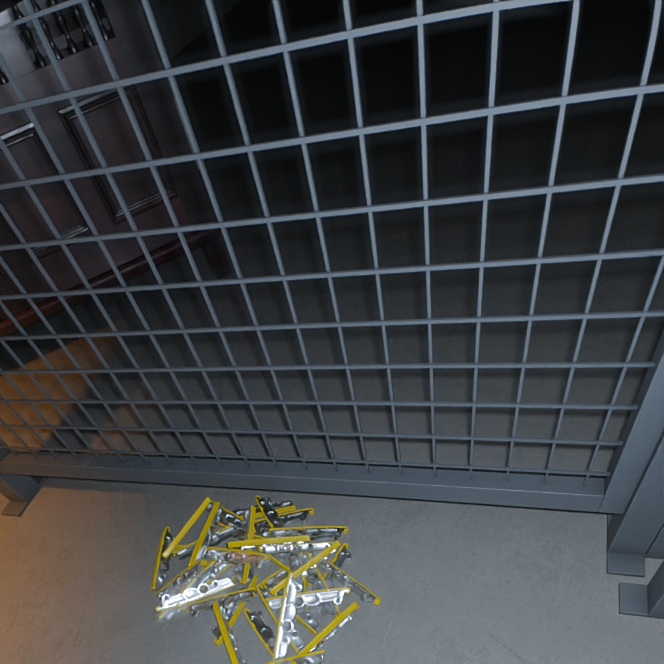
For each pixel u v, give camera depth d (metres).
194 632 0.764
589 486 0.626
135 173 1.083
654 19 0.288
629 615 0.648
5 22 0.829
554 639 0.651
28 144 0.977
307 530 0.788
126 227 1.137
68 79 0.931
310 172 0.402
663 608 0.615
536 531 0.739
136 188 1.102
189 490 0.928
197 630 0.765
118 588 0.839
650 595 0.637
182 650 0.752
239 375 0.607
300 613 0.731
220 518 0.825
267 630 0.734
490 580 0.713
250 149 0.396
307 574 0.764
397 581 0.741
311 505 0.850
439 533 0.771
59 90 0.936
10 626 0.842
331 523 0.821
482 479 0.664
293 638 0.714
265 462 0.761
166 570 0.828
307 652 0.687
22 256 1.091
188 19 2.818
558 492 0.630
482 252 0.423
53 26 1.028
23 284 1.127
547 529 0.738
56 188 1.043
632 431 0.524
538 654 0.645
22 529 0.964
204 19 2.944
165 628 0.778
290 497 0.869
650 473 0.555
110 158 1.047
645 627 0.636
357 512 0.823
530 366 0.500
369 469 0.712
